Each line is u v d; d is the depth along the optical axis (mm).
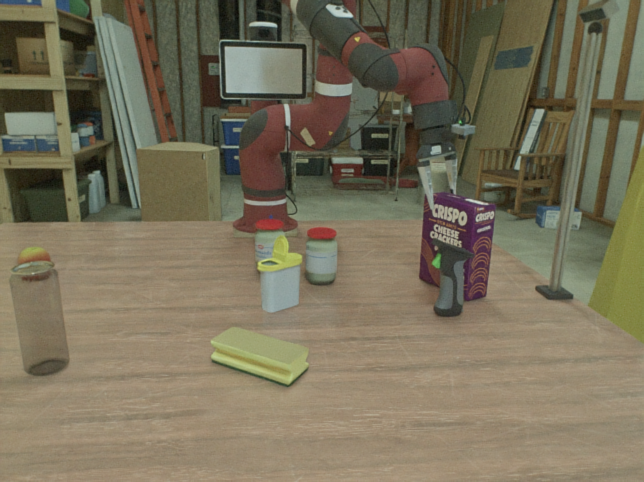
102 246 1443
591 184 5226
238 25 8603
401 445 653
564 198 1096
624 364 860
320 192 6212
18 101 4550
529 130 5329
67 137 4090
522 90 6016
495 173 5177
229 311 1037
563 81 5703
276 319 1005
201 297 1103
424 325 991
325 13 1091
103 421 688
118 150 7560
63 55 4079
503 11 7128
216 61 9149
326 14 1089
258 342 825
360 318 1016
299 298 1108
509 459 631
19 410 708
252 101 1519
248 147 1480
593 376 822
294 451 638
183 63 9161
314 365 839
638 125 4551
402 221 1786
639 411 732
